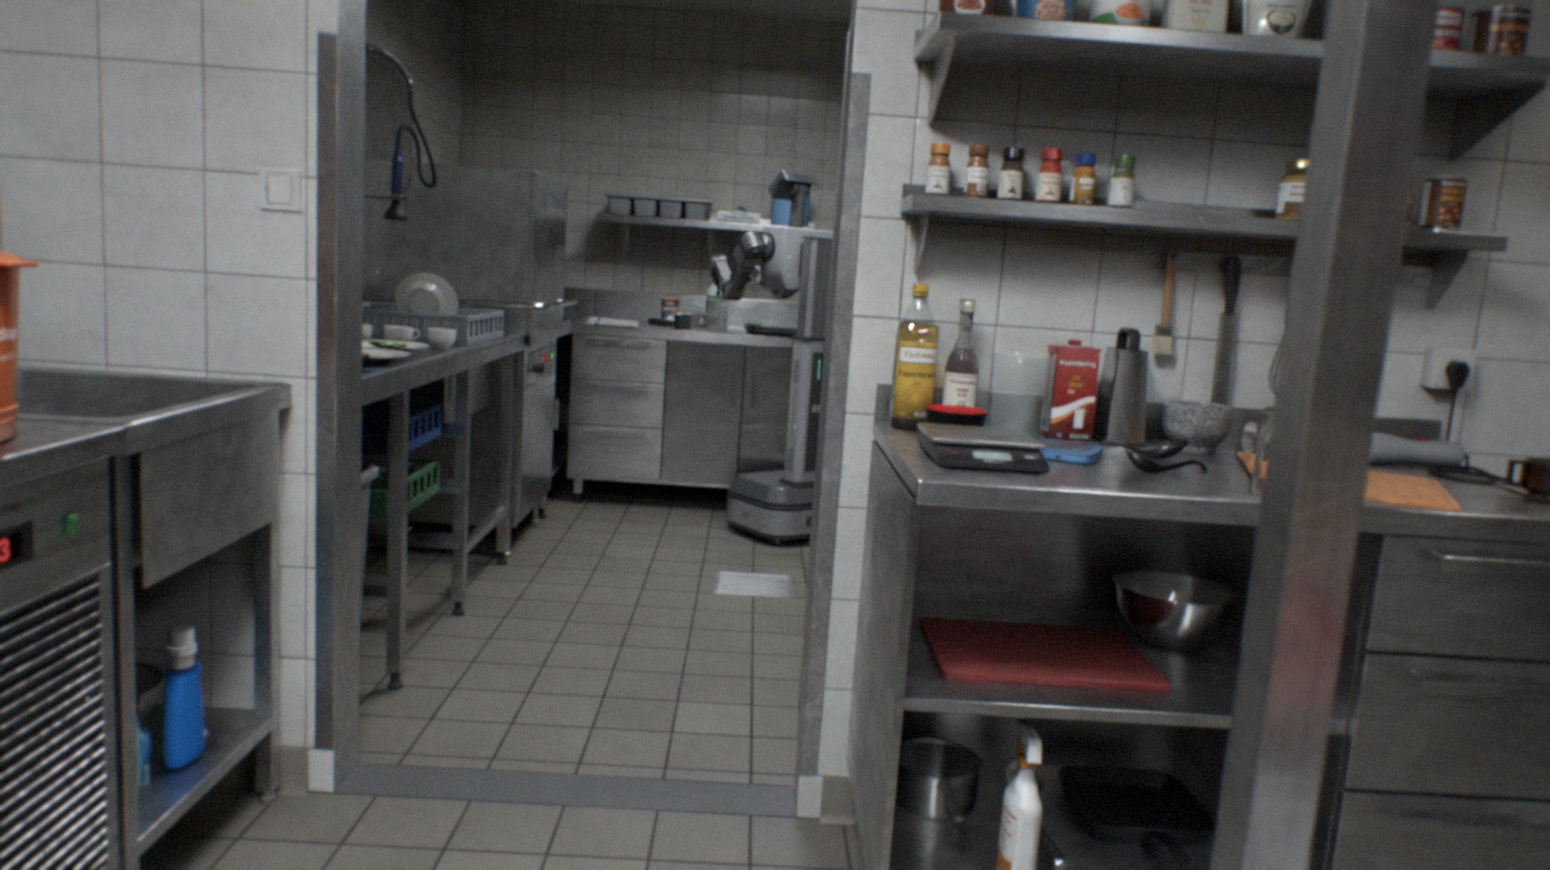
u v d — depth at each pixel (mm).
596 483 5871
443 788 2456
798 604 3988
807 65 5701
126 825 1766
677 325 5256
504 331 4154
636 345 5173
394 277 4114
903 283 2261
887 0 2174
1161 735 2412
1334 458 453
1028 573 2349
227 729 2228
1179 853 1972
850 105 2201
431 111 5180
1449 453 2134
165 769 2047
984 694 1831
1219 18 2061
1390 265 441
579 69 5680
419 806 2370
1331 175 442
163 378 2197
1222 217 2095
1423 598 1731
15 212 2200
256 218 2212
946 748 2284
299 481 2297
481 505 4275
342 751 2443
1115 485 1726
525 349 4190
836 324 2268
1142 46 1923
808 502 4807
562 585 4022
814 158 5774
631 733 2808
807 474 4838
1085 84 2207
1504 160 2249
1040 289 2268
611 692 3064
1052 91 2208
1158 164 2234
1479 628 1741
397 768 2535
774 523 4755
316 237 2219
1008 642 2059
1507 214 2265
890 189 2231
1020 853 1866
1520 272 2284
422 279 3866
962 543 2335
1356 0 432
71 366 2250
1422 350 2305
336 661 2370
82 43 2154
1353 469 454
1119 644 2092
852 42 2219
